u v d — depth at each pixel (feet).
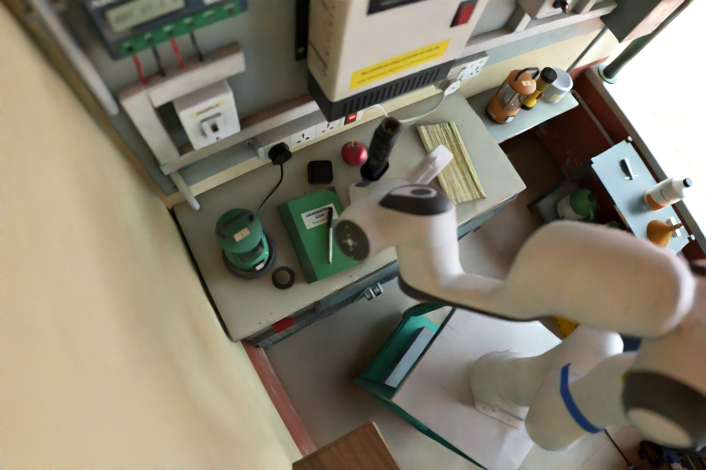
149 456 0.837
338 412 5.470
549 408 2.019
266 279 3.128
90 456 0.620
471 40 2.996
